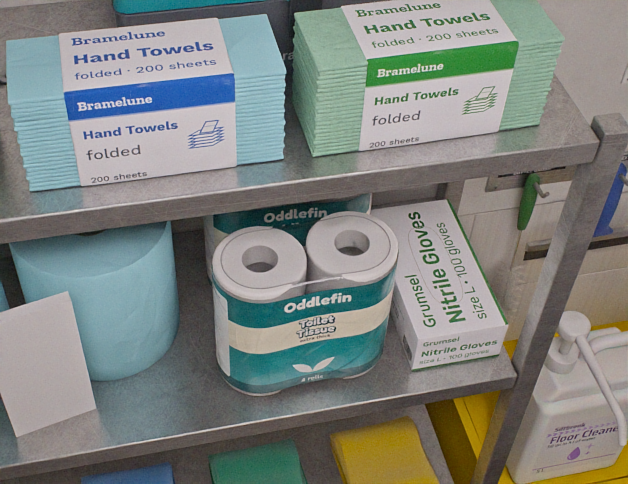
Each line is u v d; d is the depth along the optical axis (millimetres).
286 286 1022
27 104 760
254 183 846
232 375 1138
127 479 1477
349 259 1052
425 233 1267
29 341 1002
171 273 1134
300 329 1075
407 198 1408
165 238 1077
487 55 830
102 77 777
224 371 1149
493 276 1573
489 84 856
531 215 1503
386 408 1178
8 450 1096
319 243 1067
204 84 783
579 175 959
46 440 1106
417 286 1201
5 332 976
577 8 1215
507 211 1482
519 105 887
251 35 827
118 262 1039
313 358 1126
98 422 1126
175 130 811
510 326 1726
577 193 969
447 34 835
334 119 845
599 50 1278
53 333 1010
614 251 1627
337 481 1520
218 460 1501
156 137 812
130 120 793
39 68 785
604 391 1267
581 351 1313
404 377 1185
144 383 1166
